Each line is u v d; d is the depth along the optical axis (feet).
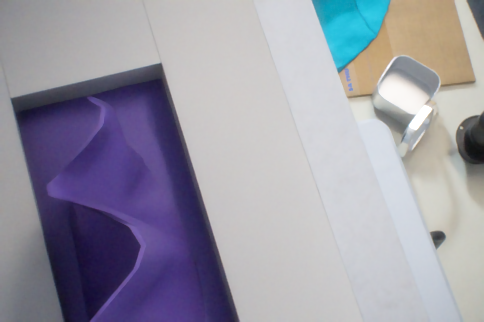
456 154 3.676
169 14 1.106
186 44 1.094
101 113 0.990
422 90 3.748
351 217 1.268
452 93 3.767
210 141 1.053
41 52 1.080
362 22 3.828
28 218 1.011
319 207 1.034
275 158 1.051
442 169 3.651
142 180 1.061
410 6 3.879
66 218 1.051
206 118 1.063
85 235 1.015
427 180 3.632
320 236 1.022
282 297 0.996
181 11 1.108
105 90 1.106
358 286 1.235
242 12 1.113
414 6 3.880
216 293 1.032
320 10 3.824
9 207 1.014
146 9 1.107
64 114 1.093
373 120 2.862
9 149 1.037
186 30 1.100
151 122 1.096
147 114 1.099
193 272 1.027
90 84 1.082
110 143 1.020
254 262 1.008
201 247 1.046
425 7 3.882
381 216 1.271
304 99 1.325
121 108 1.101
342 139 1.307
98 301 0.999
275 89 1.080
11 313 0.975
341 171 1.290
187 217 1.059
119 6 1.106
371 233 1.262
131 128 1.092
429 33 3.840
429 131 3.704
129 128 1.092
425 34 3.838
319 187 1.280
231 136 1.057
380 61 3.784
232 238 1.016
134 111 1.100
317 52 1.352
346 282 1.006
